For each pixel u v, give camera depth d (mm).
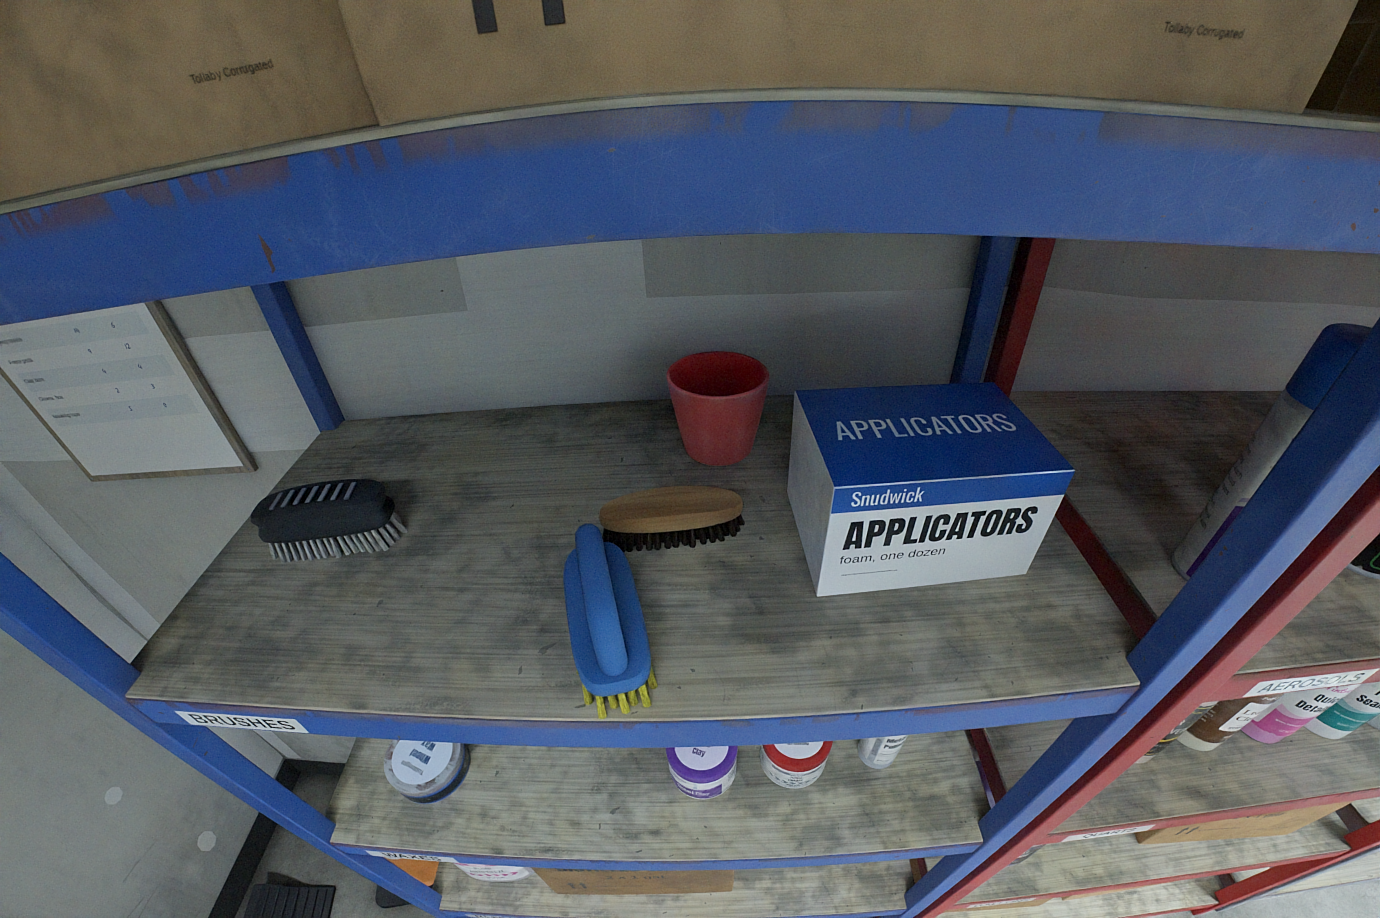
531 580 499
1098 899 1158
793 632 442
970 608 446
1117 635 411
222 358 690
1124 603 460
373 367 707
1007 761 692
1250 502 285
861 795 678
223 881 1280
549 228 177
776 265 627
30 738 882
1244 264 596
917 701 385
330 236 176
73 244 171
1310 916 1141
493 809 685
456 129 156
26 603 337
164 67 198
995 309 621
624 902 911
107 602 1061
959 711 388
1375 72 253
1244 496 385
